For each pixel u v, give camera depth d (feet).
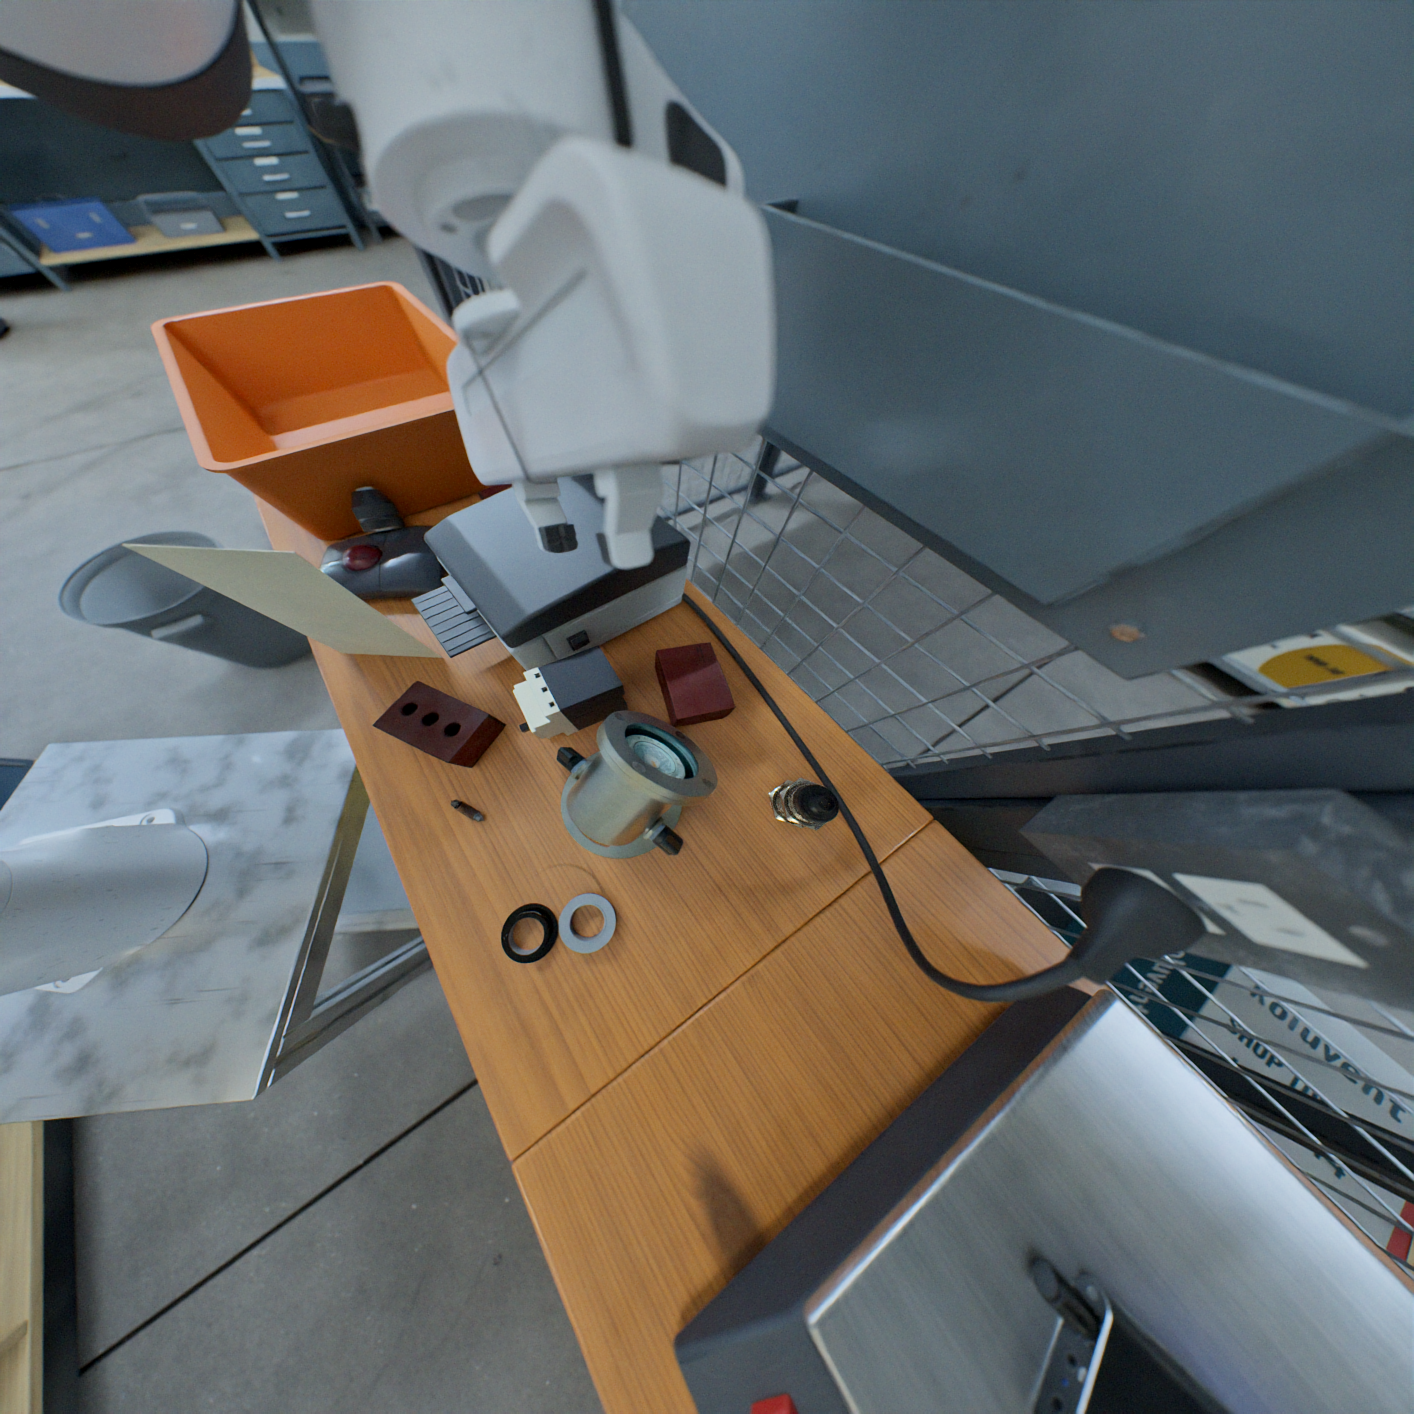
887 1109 0.811
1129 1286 0.593
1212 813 0.566
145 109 0.452
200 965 1.313
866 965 0.930
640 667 1.322
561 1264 0.705
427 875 1.005
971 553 0.624
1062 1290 0.566
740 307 0.327
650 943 0.943
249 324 1.785
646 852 1.041
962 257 0.502
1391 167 0.295
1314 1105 0.843
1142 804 0.663
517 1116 0.795
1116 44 0.350
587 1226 0.727
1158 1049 0.728
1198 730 0.640
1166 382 0.383
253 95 8.364
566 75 0.350
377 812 1.078
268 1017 1.251
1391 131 0.289
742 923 0.967
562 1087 0.817
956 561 0.735
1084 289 0.440
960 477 0.575
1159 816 0.618
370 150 0.378
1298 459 0.350
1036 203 0.433
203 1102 1.155
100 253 9.076
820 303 0.592
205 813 1.548
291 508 1.391
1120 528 0.468
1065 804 0.786
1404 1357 0.567
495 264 0.375
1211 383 0.363
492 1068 0.829
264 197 9.444
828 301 0.582
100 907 1.196
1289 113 0.312
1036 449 0.489
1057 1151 0.661
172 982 1.289
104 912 1.204
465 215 0.433
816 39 0.495
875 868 0.988
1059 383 0.441
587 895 0.960
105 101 0.438
